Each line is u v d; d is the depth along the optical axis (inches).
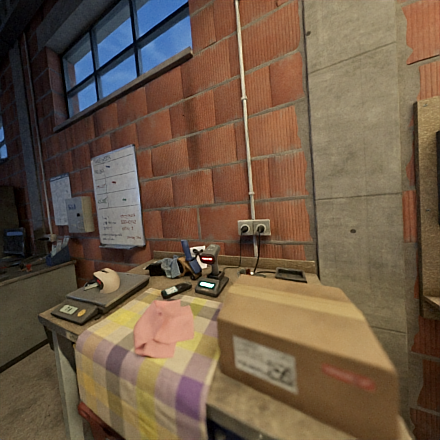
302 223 28.83
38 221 74.22
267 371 10.43
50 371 43.53
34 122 69.96
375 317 24.85
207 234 37.38
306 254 28.90
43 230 73.02
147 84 41.50
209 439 11.53
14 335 46.56
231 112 32.75
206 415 10.59
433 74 21.07
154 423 11.91
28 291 49.74
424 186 21.52
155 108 41.00
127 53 50.49
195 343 15.08
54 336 22.26
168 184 41.13
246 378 11.23
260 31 29.30
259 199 31.71
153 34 45.65
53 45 61.71
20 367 45.44
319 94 25.67
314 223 27.96
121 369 13.63
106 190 51.25
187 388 11.30
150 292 25.18
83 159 56.40
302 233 28.95
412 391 24.23
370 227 24.27
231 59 31.92
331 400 8.82
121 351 14.67
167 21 42.83
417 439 24.49
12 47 71.02
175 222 41.20
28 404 36.13
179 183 39.62
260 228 27.83
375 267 24.39
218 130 34.28
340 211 25.69
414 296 23.37
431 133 20.89
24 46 68.72
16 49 70.13
